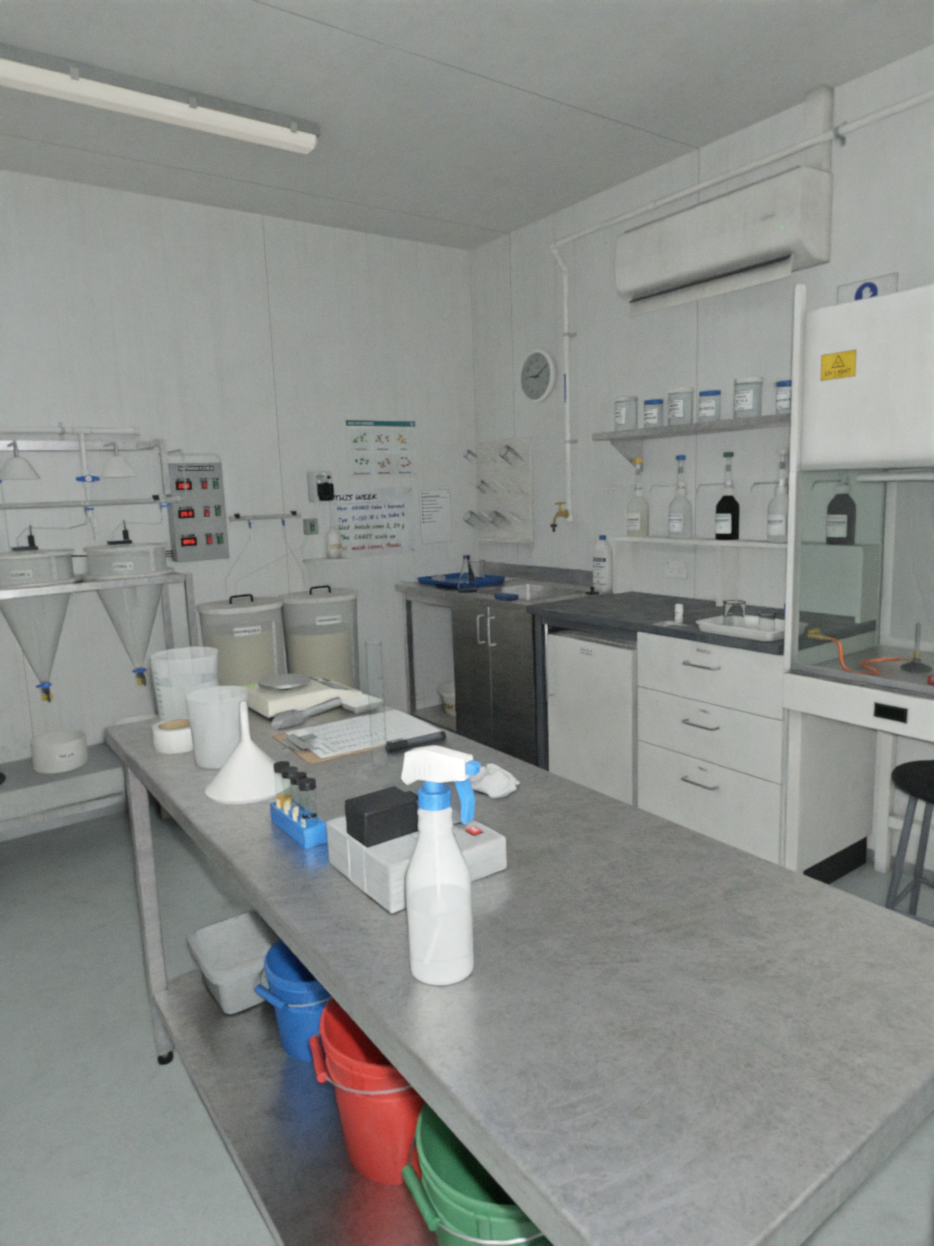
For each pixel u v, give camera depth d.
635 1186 0.604
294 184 3.342
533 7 2.160
